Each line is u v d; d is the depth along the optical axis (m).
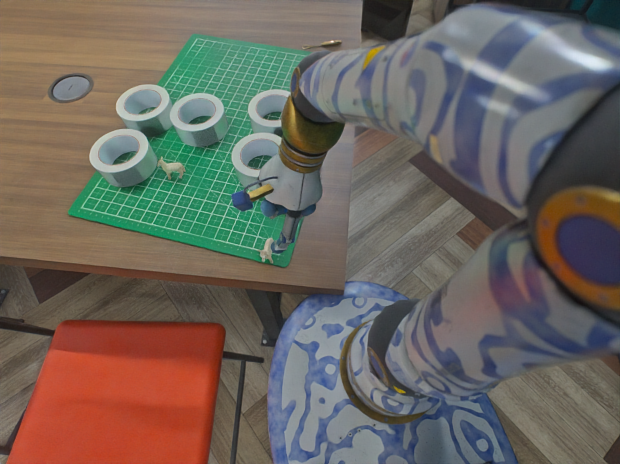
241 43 0.952
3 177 0.742
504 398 1.354
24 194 0.720
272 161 0.473
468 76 0.152
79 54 0.941
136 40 0.969
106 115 0.828
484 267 0.186
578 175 0.112
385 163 1.921
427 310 0.280
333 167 0.745
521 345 0.181
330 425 0.534
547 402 1.346
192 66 0.907
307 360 0.580
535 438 1.289
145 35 0.979
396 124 0.220
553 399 1.351
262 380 1.395
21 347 1.468
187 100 0.776
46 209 0.702
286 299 1.555
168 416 0.759
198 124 0.740
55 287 1.595
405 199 1.805
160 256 0.649
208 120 0.745
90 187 0.723
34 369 1.425
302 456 0.515
